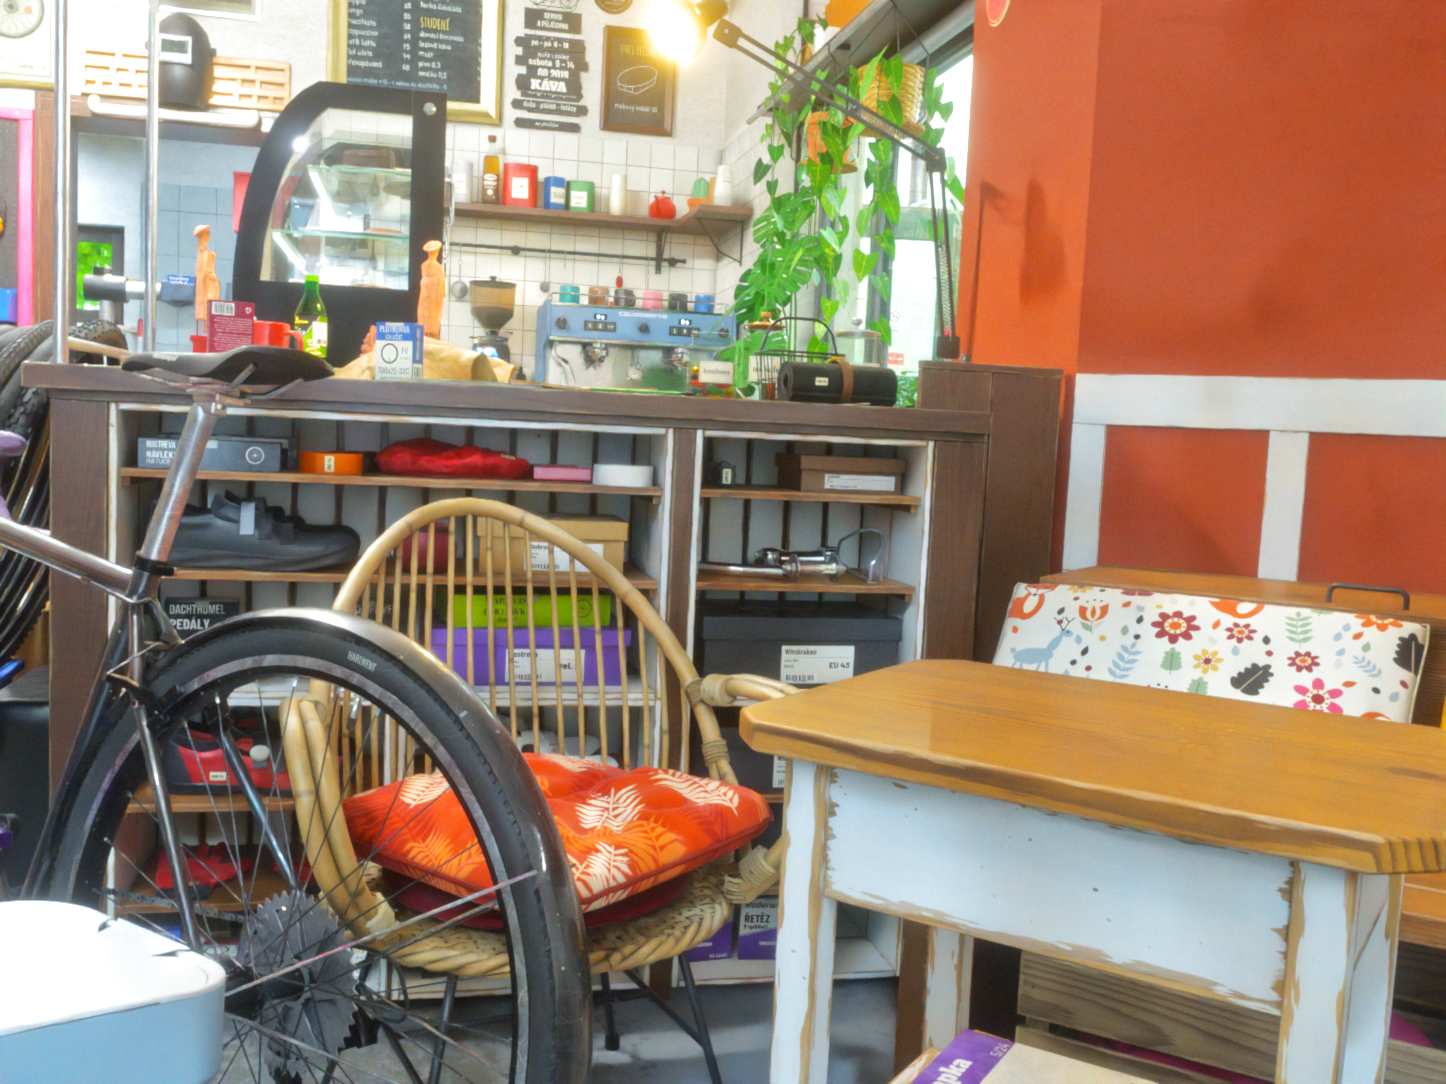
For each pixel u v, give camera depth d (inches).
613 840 55.27
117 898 74.37
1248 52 87.26
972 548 82.69
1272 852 30.78
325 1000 49.17
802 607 86.88
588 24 213.83
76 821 55.07
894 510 87.02
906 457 85.11
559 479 80.81
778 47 163.91
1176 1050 60.53
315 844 50.05
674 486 78.18
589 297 202.19
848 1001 82.47
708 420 78.16
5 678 93.54
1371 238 83.90
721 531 90.89
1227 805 31.60
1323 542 86.32
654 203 213.06
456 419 75.22
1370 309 84.13
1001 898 36.14
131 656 53.26
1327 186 85.11
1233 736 39.44
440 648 77.98
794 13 186.63
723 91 219.63
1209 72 88.64
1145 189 91.29
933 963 49.86
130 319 366.45
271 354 50.80
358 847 57.07
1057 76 98.56
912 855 37.57
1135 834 34.02
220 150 294.55
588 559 71.49
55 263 78.17
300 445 84.33
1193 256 89.80
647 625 70.10
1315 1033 31.52
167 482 54.62
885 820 38.00
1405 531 83.69
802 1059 39.57
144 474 72.29
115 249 368.23
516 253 214.42
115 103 199.35
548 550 72.38
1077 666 74.06
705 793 60.99
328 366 53.14
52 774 72.20
